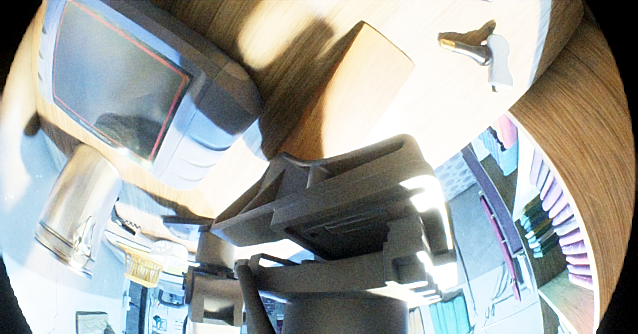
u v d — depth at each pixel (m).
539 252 0.313
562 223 0.141
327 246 0.071
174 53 0.071
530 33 0.072
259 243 0.090
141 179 0.189
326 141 0.149
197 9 0.079
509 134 0.283
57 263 0.120
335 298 0.059
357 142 0.155
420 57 0.118
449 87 0.136
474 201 1.838
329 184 0.054
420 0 0.083
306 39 0.108
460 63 0.117
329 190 0.052
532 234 0.360
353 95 0.129
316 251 0.071
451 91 0.139
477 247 1.618
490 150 0.498
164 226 0.264
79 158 0.114
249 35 0.101
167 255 0.306
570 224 0.100
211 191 0.218
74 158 0.109
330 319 0.054
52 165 0.122
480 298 1.326
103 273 0.390
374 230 0.059
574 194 0.072
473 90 0.136
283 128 0.162
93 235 0.117
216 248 0.247
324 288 0.053
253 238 0.086
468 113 0.157
